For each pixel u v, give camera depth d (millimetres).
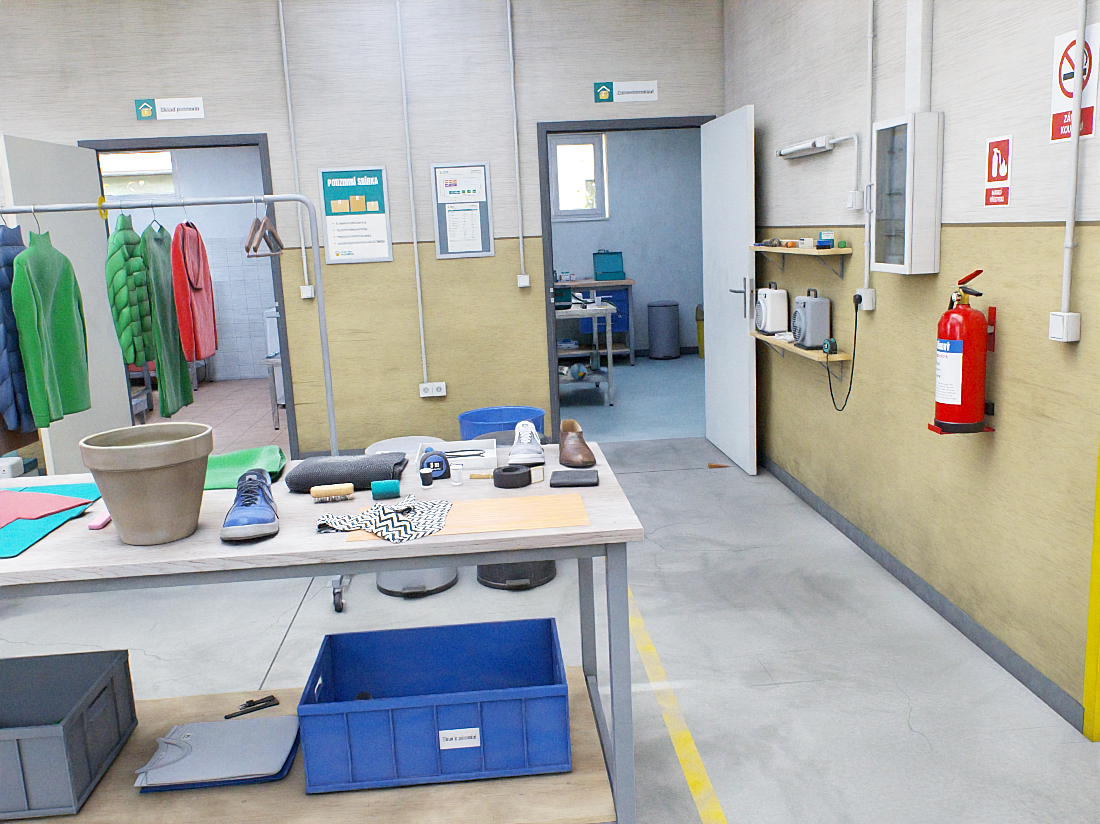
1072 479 2677
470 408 6393
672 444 6435
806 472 4964
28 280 3526
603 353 10011
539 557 1945
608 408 7800
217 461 2510
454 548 1888
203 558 1852
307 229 6095
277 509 2162
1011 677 3039
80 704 2199
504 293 6268
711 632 3475
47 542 1998
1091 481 2592
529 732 2200
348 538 1925
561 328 10606
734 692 3027
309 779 2179
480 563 1937
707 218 6130
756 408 5828
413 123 6025
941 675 3074
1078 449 2641
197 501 1989
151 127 5909
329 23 5877
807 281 4770
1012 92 2858
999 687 2980
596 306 7892
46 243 3736
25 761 2119
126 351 3653
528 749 2208
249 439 7246
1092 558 2602
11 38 5754
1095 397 2553
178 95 5887
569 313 7678
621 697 2008
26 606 4046
